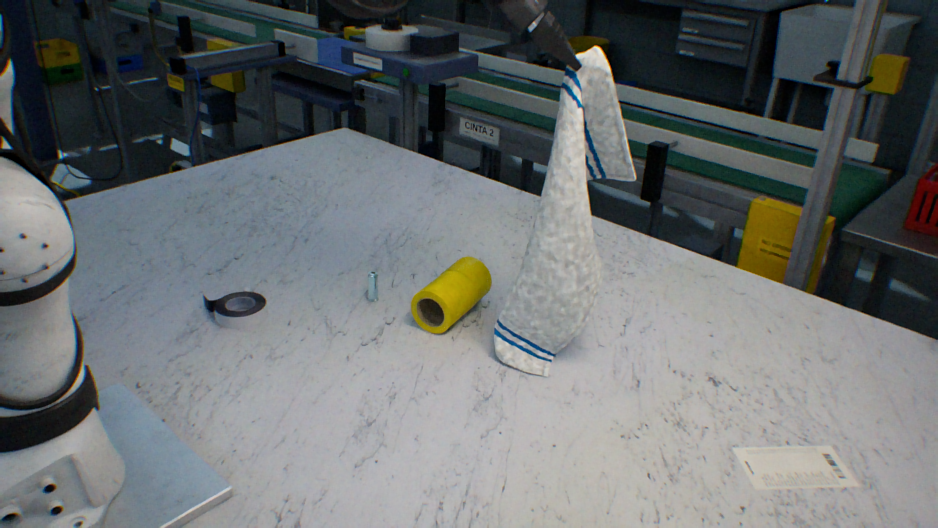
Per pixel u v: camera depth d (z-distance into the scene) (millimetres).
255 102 5299
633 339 1165
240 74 3167
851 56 1404
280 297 1248
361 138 1976
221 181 1689
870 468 922
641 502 864
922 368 1115
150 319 1178
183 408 990
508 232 1493
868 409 1026
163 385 1032
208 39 3331
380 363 1092
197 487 846
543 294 1043
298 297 1250
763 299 1286
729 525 836
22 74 3927
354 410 996
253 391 1026
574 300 1048
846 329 1207
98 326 1156
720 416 1005
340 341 1139
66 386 740
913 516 853
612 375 1081
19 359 703
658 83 5307
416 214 1558
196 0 4634
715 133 2298
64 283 703
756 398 1042
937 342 1180
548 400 1026
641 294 1290
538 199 1646
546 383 1060
